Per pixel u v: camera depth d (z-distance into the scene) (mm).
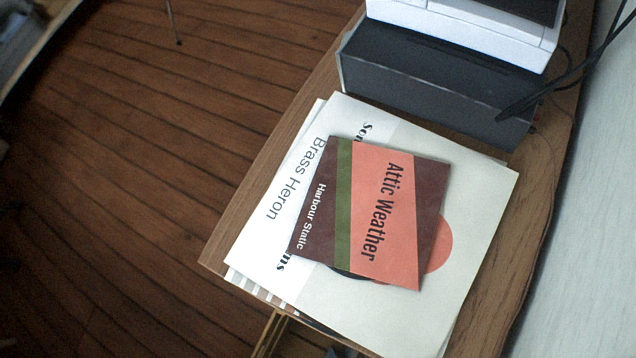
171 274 1161
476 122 482
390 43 478
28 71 1589
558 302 379
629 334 221
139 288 1144
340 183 505
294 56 1459
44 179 1317
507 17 400
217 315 1112
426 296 455
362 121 543
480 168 512
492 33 417
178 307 1121
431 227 481
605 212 351
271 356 1013
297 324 1089
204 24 1567
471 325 450
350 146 524
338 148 524
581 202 437
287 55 1463
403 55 469
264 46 1488
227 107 1385
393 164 513
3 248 1204
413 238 476
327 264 468
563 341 322
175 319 1107
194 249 1190
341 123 543
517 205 502
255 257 478
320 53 1458
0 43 1358
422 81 455
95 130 1388
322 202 497
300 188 510
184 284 1148
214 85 1427
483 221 486
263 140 1324
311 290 462
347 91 575
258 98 1392
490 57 466
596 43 620
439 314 447
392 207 492
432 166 510
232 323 1103
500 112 438
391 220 486
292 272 470
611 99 448
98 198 1271
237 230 502
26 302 1120
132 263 1176
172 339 1084
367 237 479
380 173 509
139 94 1440
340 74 515
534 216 496
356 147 523
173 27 1441
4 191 1308
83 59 1564
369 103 565
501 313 453
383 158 516
